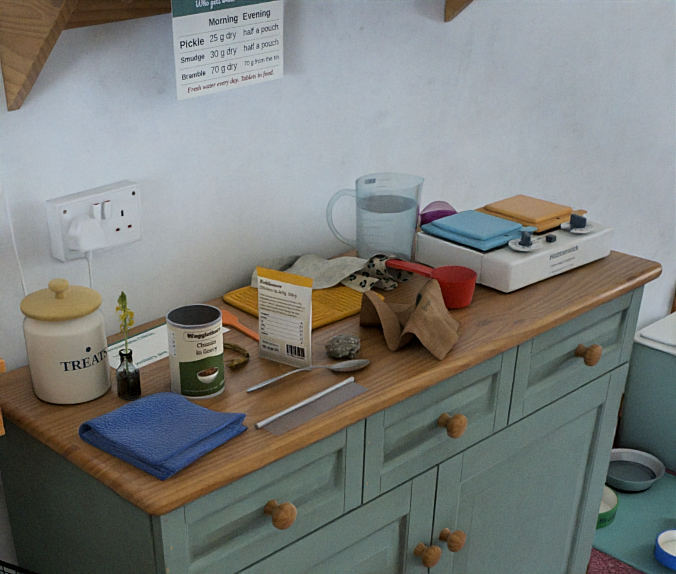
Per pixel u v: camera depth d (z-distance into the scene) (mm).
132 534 1313
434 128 1936
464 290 1615
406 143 1903
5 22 1290
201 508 1286
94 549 1423
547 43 2047
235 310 1669
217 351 1387
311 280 1393
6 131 1385
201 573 1339
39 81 1385
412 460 1549
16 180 1424
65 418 1382
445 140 1971
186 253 1674
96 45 1417
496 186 2134
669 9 2272
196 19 1450
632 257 1794
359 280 1709
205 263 1709
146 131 1528
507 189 2163
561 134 2206
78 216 1468
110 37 1426
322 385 1432
